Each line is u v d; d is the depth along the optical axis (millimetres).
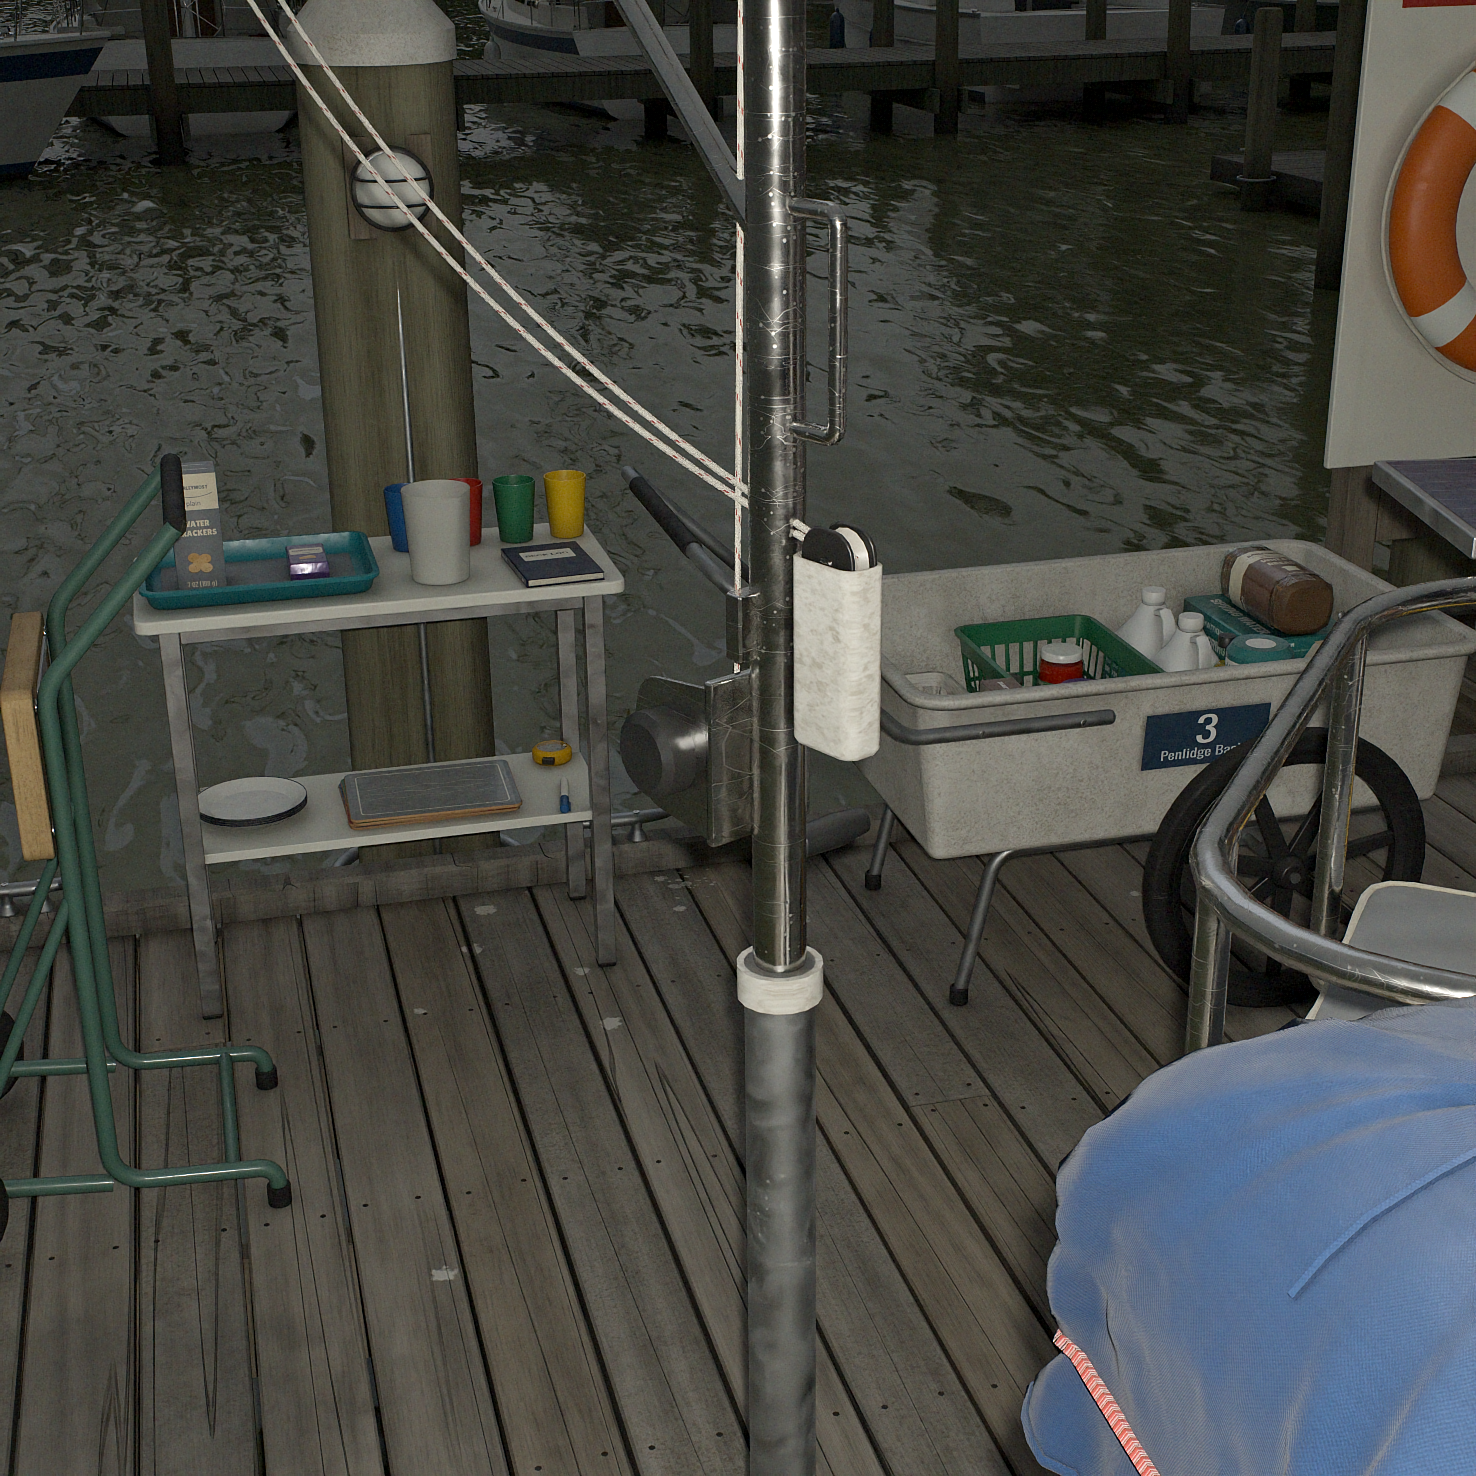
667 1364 2775
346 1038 3569
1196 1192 804
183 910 3943
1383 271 3991
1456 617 5382
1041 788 3483
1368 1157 758
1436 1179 735
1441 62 3873
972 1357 2782
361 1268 2974
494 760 3853
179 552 3429
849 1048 3521
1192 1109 822
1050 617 4003
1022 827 3509
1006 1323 2846
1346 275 3976
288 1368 2778
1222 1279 773
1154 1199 824
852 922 3945
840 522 1586
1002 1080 3420
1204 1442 782
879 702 1607
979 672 3874
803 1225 1833
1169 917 3499
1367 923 1896
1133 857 4213
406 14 3586
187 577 3447
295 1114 3351
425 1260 2990
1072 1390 912
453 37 3671
